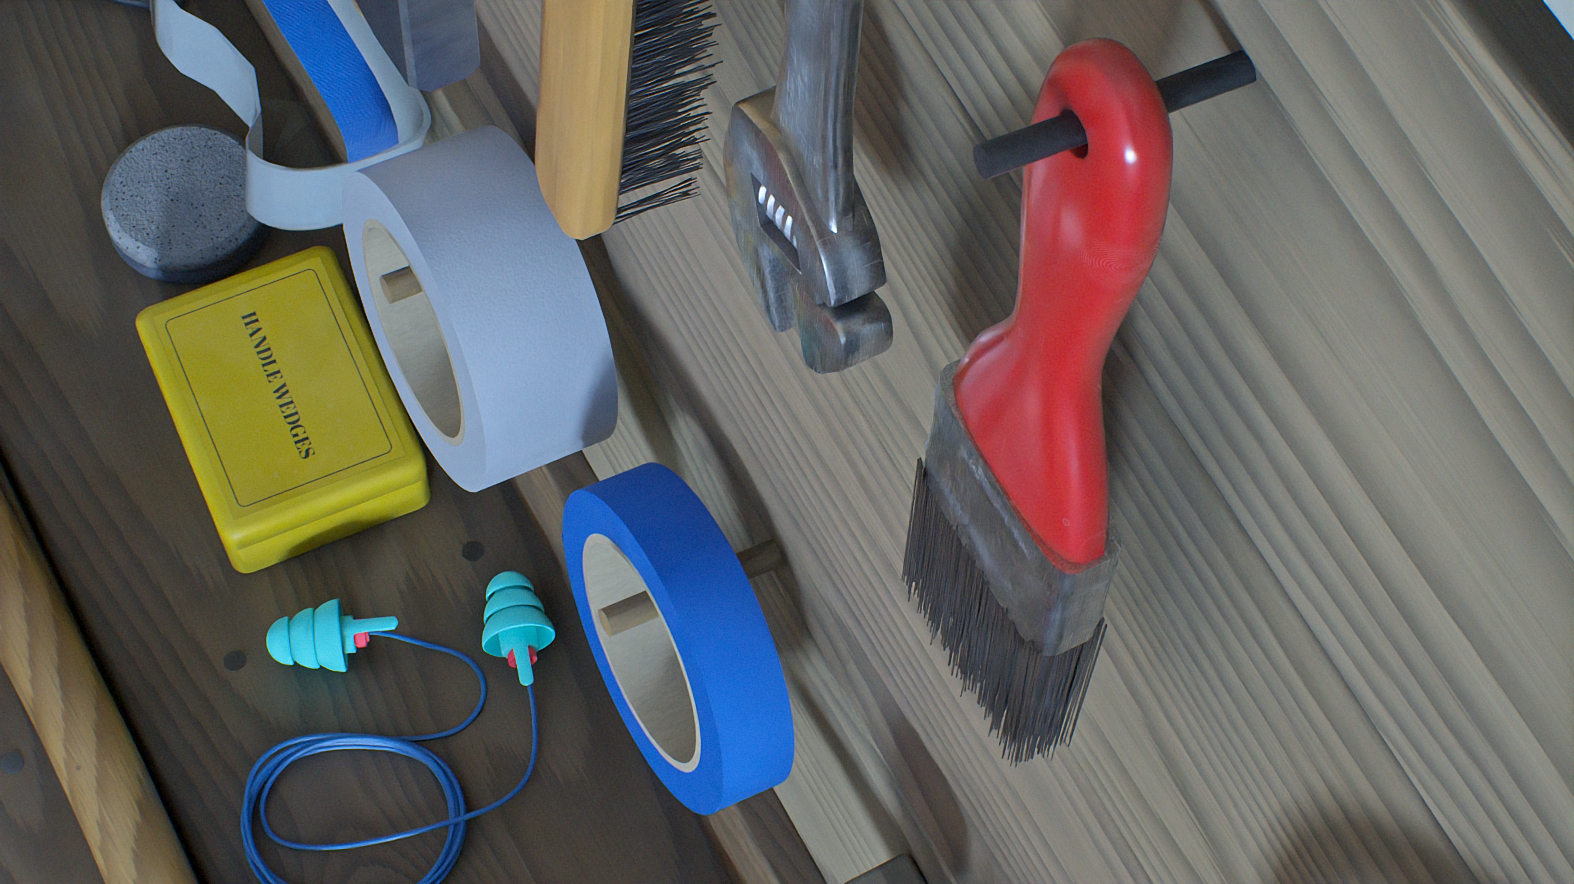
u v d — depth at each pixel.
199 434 1.368
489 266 1.040
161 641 1.368
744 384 0.964
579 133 0.780
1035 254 0.557
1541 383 0.481
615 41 0.748
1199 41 0.544
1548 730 0.534
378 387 1.379
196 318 1.394
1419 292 0.507
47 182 1.473
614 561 1.061
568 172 0.798
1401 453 0.540
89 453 1.409
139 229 1.433
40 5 1.519
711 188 0.897
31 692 1.331
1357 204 0.514
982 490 0.629
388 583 1.382
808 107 0.649
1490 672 0.545
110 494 1.400
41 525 1.394
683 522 0.999
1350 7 0.486
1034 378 0.585
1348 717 0.617
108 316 1.441
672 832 1.330
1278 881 0.700
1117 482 0.683
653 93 0.789
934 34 0.667
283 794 1.337
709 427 1.035
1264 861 0.703
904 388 0.804
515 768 1.343
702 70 0.851
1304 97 0.515
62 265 1.453
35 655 1.336
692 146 0.897
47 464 1.407
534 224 1.048
